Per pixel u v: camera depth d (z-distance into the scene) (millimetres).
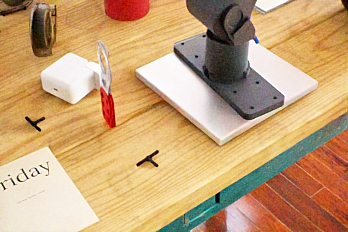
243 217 1705
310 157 1888
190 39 933
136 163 765
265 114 814
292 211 1720
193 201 741
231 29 777
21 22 1029
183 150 782
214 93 846
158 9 1057
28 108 851
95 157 774
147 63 932
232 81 844
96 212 703
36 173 751
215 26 771
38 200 716
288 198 1758
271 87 838
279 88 853
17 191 728
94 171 755
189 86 859
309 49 958
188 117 819
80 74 855
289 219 1698
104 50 743
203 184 738
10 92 884
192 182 738
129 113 840
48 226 686
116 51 958
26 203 713
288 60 935
